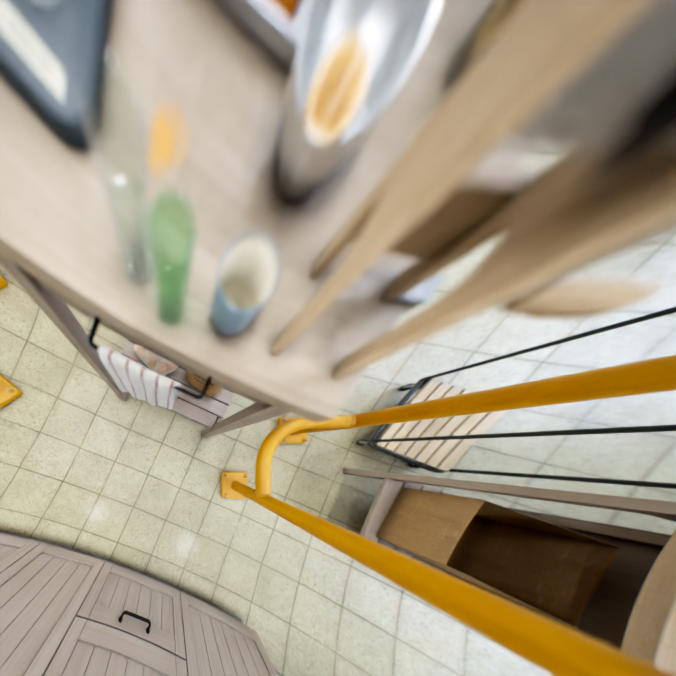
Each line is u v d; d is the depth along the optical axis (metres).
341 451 1.333
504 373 1.395
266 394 0.353
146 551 1.209
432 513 1.029
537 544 1.059
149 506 1.213
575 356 1.412
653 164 0.227
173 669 0.784
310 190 0.337
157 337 0.329
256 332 0.344
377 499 1.131
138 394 0.578
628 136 0.187
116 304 0.323
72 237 0.319
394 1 0.318
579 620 1.015
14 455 1.147
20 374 1.155
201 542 1.242
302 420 0.886
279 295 0.348
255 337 0.344
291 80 0.301
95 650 0.732
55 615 0.778
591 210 0.234
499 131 0.186
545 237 0.244
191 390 0.982
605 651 0.338
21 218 0.314
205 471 1.249
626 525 1.415
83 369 1.184
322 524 0.582
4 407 1.146
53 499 1.162
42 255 0.315
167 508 1.223
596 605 1.008
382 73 0.325
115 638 0.777
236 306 0.335
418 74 0.359
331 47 0.329
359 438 1.342
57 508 1.163
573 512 1.405
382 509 1.127
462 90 0.242
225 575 1.254
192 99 0.335
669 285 1.428
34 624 0.740
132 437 1.207
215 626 1.037
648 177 0.224
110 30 0.327
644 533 0.990
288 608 1.286
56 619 0.768
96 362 0.701
